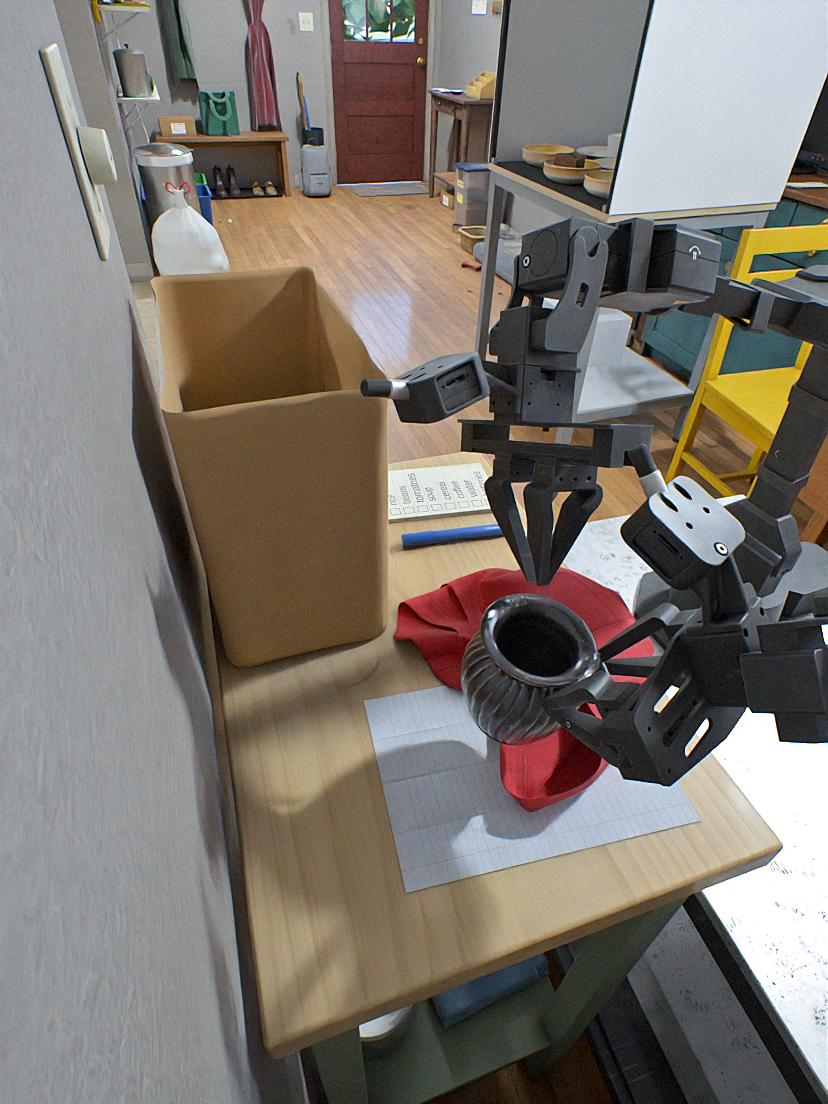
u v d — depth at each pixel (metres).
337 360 0.614
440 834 0.476
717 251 0.406
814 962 0.549
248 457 0.451
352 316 3.601
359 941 0.422
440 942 0.423
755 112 1.813
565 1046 0.919
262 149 5.810
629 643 0.424
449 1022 0.913
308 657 0.604
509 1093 1.031
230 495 0.464
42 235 0.272
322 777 0.510
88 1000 0.152
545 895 0.447
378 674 0.591
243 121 5.636
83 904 0.160
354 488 0.496
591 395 2.414
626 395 2.421
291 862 0.459
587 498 0.418
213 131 5.399
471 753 0.529
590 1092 1.035
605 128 2.531
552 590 0.640
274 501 0.481
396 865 0.459
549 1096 1.030
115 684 0.237
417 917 0.434
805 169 2.540
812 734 0.284
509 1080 1.043
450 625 0.618
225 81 5.424
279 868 0.456
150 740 0.279
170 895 0.259
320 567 0.540
